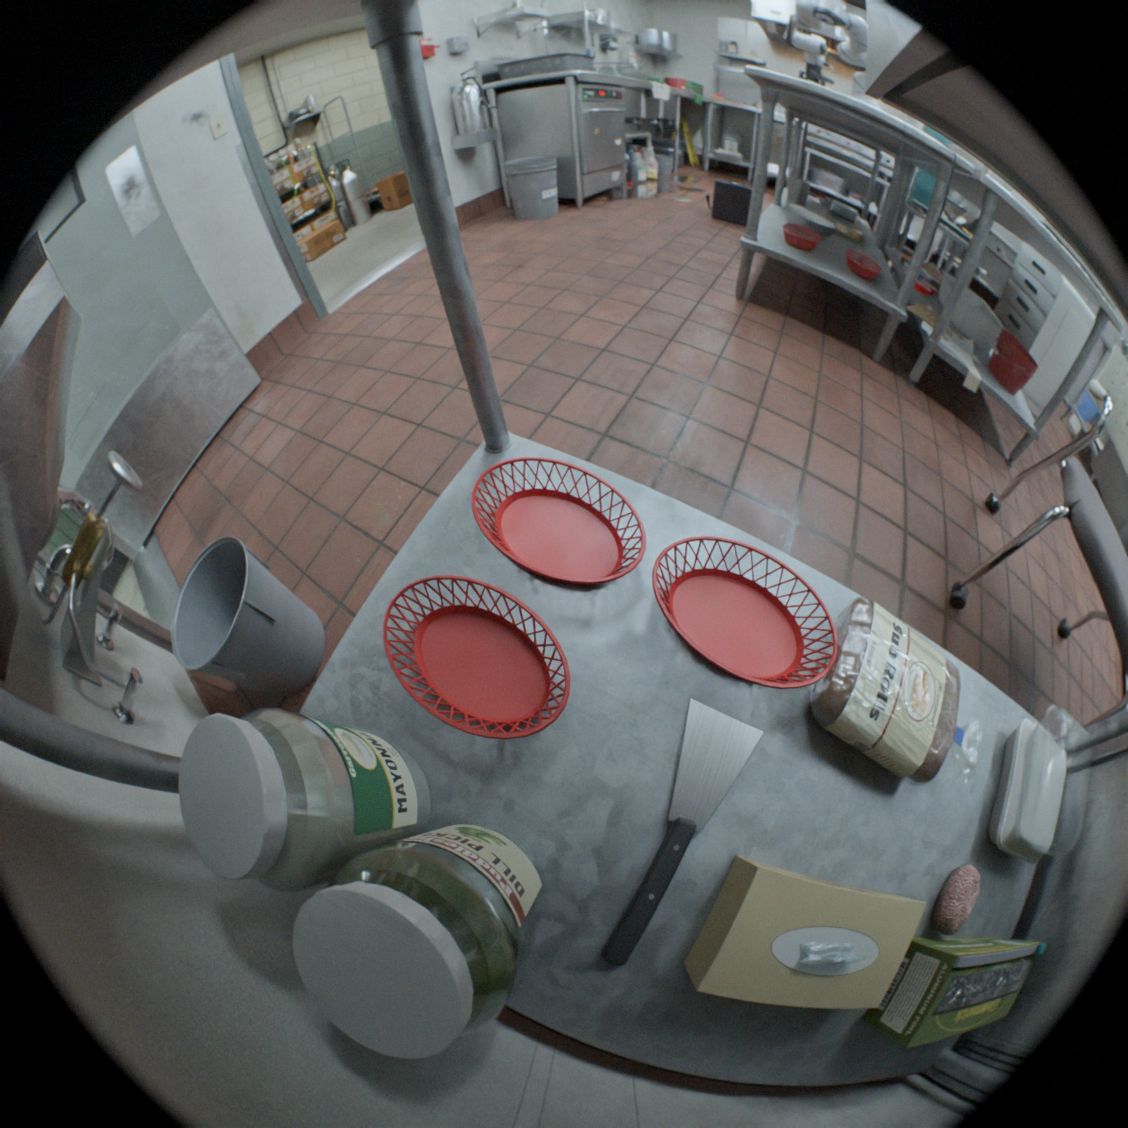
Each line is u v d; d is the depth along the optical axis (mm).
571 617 488
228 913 213
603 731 431
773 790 384
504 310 1192
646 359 1015
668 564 466
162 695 430
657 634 472
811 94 358
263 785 183
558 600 498
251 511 920
